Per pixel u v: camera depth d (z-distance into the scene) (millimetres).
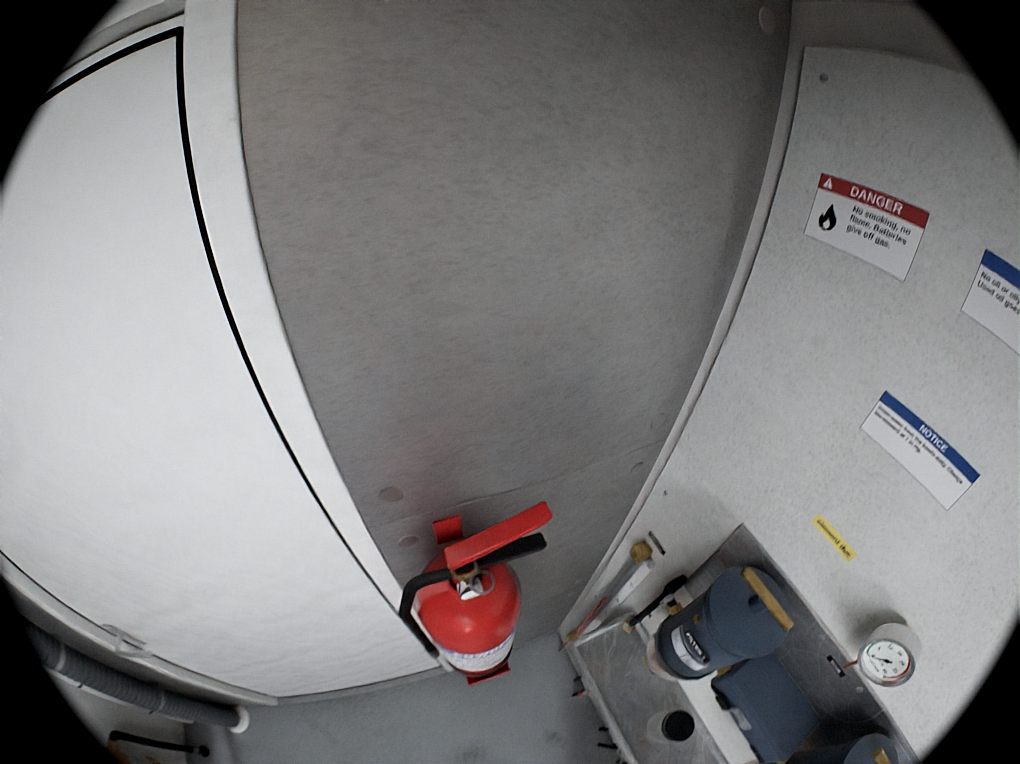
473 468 409
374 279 236
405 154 193
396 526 422
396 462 353
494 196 234
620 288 331
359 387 284
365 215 207
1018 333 97
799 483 334
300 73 137
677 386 483
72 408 177
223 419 268
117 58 72
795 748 222
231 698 760
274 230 186
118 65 77
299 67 134
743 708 296
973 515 138
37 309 121
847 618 257
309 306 227
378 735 932
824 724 239
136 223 149
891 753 112
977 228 115
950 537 158
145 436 235
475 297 278
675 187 282
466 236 244
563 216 263
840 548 279
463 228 240
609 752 931
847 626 255
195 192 161
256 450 303
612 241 295
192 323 211
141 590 336
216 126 129
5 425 123
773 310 340
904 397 211
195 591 388
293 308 222
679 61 206
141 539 290
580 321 337
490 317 295
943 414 174
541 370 356
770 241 322
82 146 92
